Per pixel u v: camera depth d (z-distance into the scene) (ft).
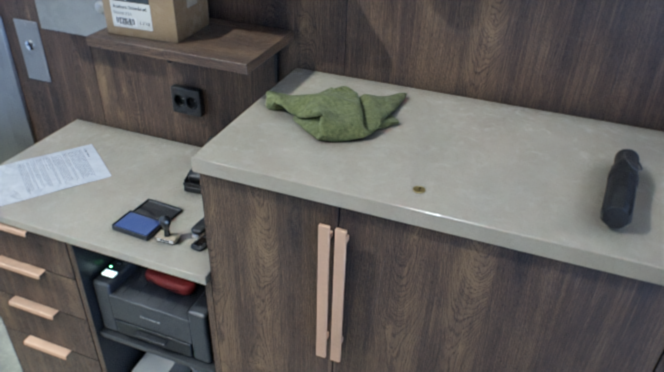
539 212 3.377
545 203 3.456
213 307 4.638
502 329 3.671
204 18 4.926
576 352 3.553
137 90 5.943
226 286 4.437
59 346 5.872
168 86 5.769
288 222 3.866
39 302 5.566
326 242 3.674
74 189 5.303
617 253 3.082
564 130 4.254
